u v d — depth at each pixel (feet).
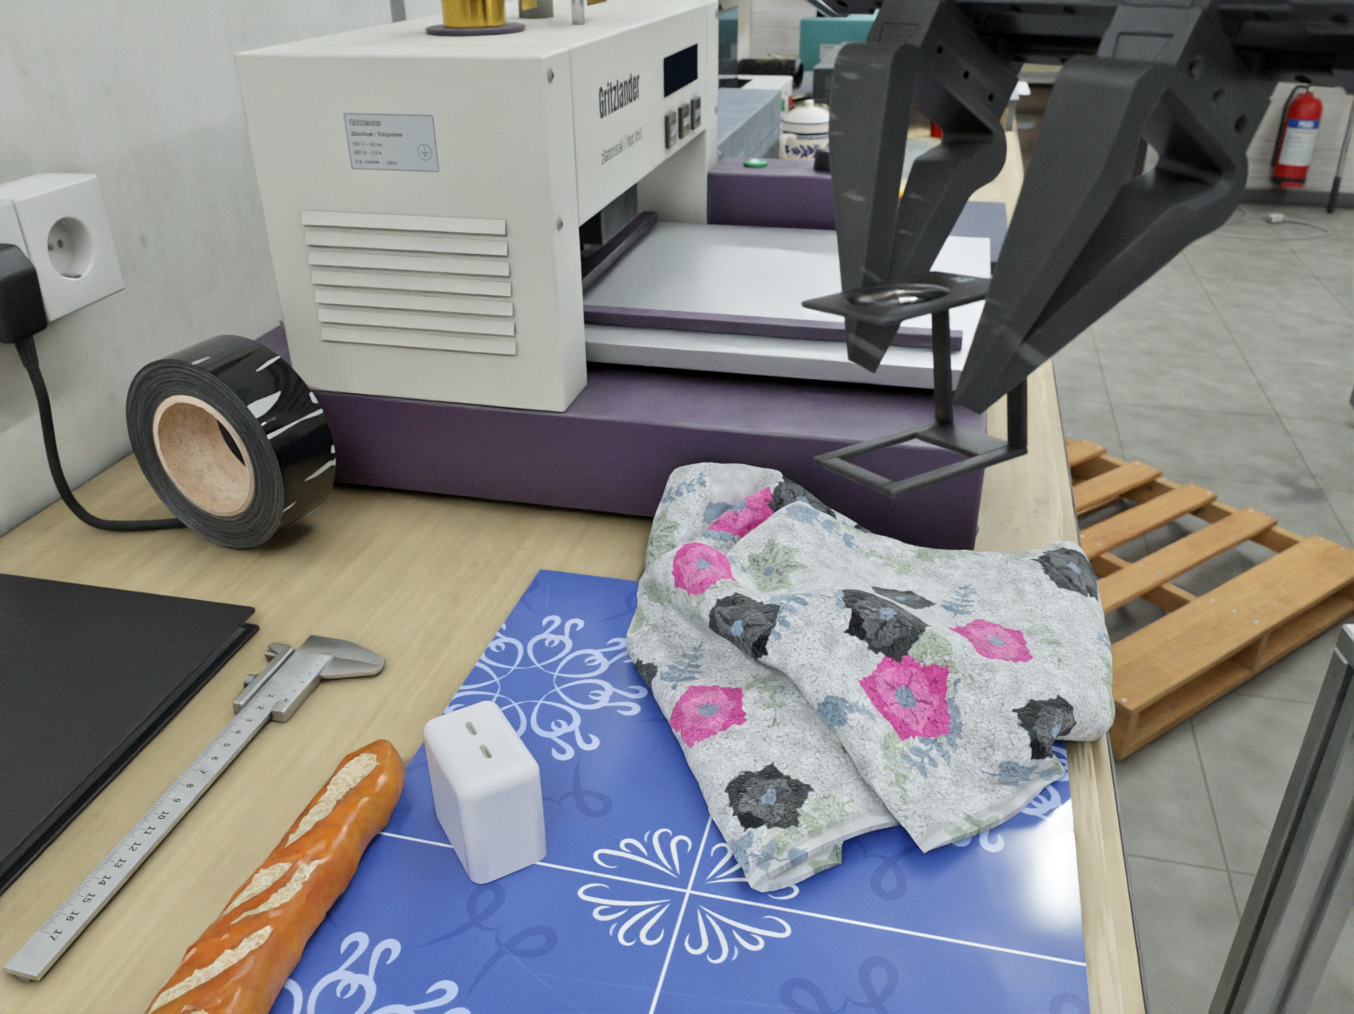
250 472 2.231
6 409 2.434
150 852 1.586
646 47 2.648
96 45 2.572
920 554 2.090
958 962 1.401
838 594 1.795
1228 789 5.718
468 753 1.506
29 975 1.392
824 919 1.465
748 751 1.655
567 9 3.035
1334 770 1.997
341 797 1.570
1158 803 5.638
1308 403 10.175
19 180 2.371
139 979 1.405
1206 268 14.059
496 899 1.503
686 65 3.035
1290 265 14.143
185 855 1.594
